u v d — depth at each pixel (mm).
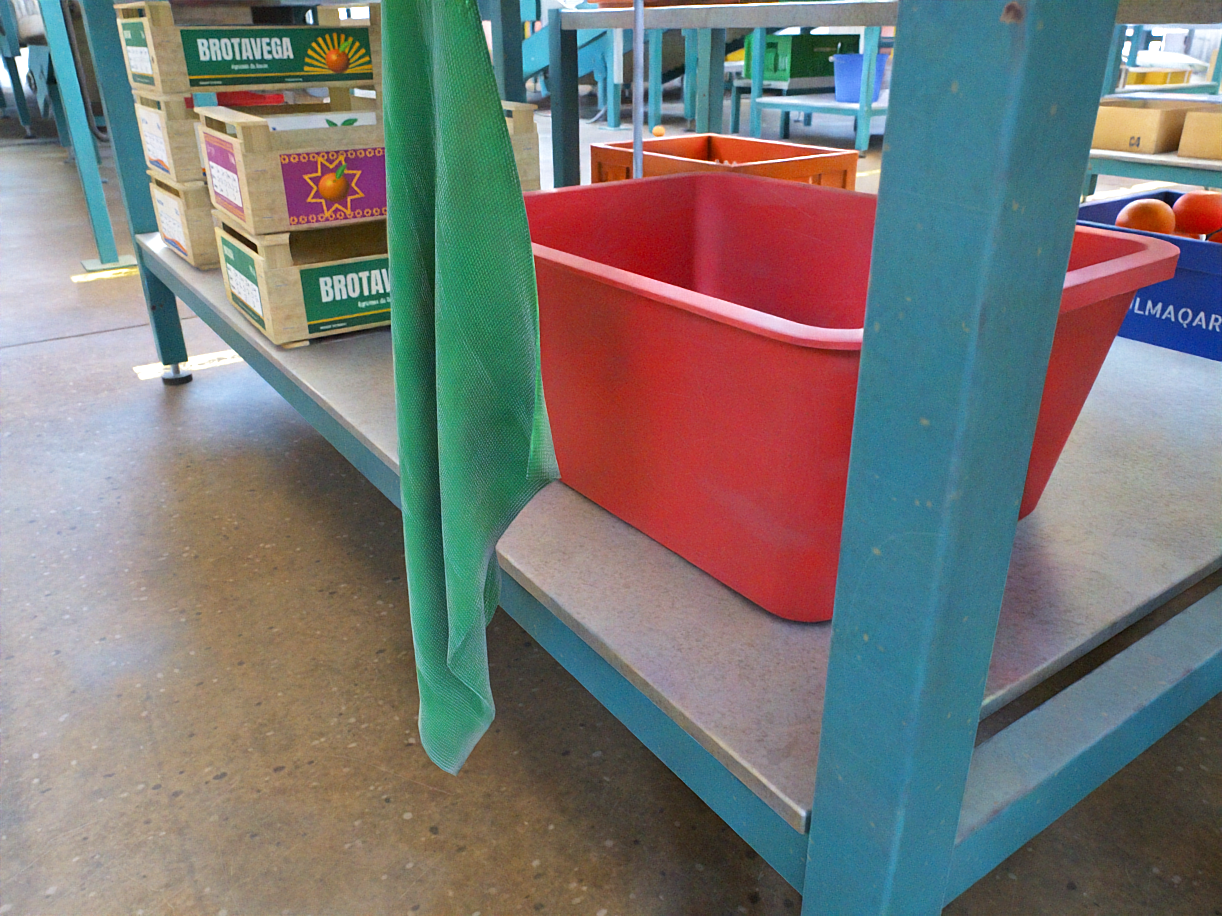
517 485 469
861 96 3970
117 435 1349
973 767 406
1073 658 467
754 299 766
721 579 511
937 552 277
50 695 821
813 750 398
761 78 4451
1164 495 609
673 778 723
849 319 692
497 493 466
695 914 612
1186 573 523
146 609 942
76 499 1165
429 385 446
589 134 5081
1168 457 662
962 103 235
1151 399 763
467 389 429
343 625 913
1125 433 701
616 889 630
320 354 890
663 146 1859
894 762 315
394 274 418
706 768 427
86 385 1541
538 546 556
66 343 1750
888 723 313
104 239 2299
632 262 755
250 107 1358
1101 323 506
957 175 241
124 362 1647
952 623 294
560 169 1791
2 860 657
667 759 455
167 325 1499
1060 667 461
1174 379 806
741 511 469
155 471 1237
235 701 811
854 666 320
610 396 528
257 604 948
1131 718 436
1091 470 644
